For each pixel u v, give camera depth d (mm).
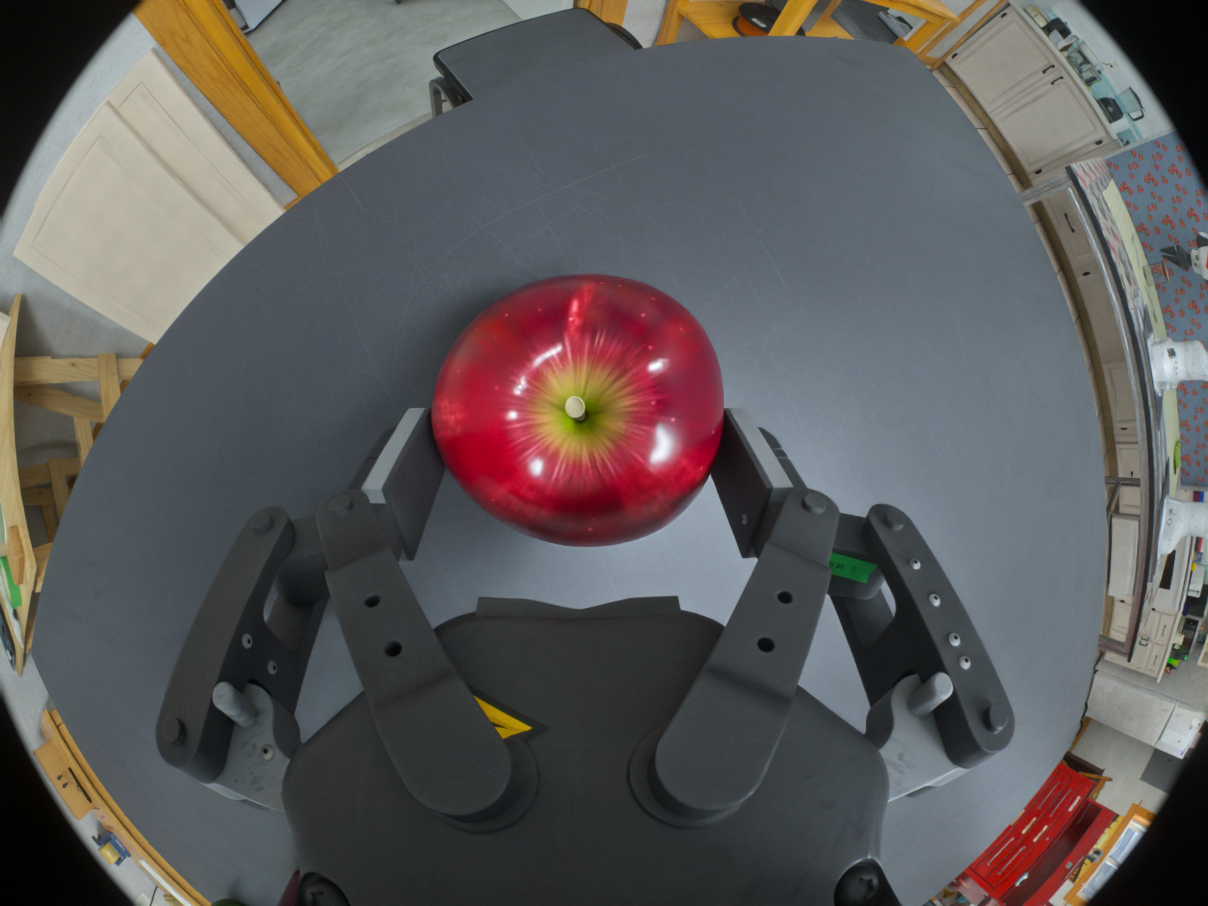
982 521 208
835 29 756
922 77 207
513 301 93
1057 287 228
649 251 177
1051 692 247
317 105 865
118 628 135
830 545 72
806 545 72
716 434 100
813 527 76
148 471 144
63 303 304
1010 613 218
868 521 78
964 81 1100
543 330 88
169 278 541
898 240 196
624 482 92
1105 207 439
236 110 402
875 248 193
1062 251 1260
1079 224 999
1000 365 209
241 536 63
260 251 153
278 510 71
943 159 205
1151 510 486
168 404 146
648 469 91
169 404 146
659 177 177
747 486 97
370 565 57
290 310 157
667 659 55
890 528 75
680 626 59
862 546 78
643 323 83
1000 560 213
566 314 88
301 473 160
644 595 180
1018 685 229
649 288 93
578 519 97
